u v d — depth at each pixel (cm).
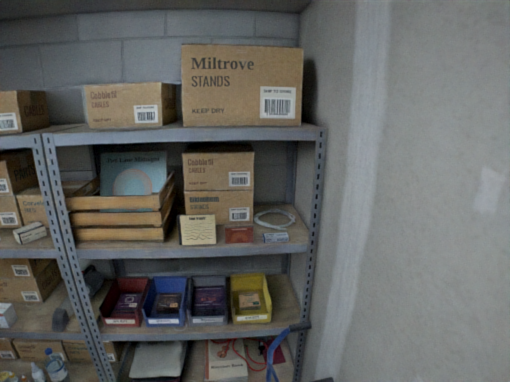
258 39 124.3
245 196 122.8
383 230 63.2
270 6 113.3
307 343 125.5
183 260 155.8
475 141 36.6
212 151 117.4
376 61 62.4
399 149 56.1
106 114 96.9
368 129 68.8
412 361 50.3
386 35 57.1
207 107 95.3
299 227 123.8
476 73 35.4
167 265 155.6
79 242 103.8
